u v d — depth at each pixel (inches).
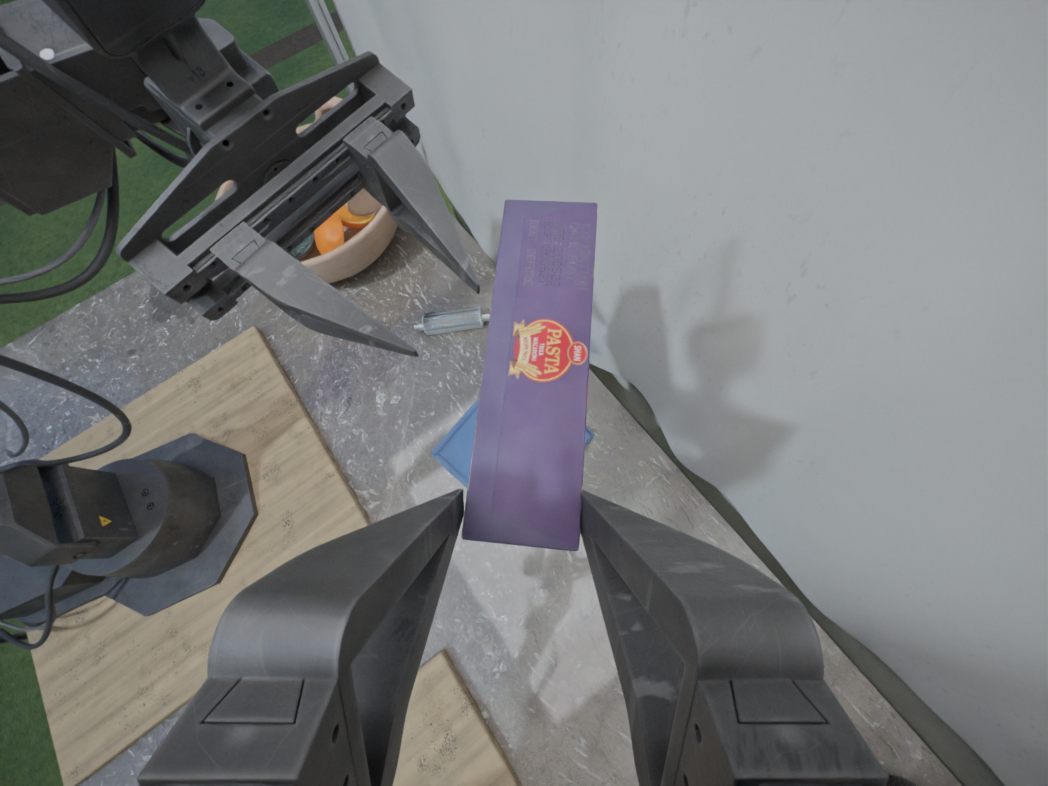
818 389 10.34
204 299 8.03
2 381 25.59
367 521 20.83
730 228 10.60
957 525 9.99
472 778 16.87
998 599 10.11
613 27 9.18
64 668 19.26
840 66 6.71
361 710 3.41
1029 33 4.83
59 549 15.08
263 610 2.55
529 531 5.19
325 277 23.54
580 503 5.26
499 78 14.15
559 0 10.43
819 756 2.12
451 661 18.87
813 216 8.47
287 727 2.21
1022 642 10.12
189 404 23.51
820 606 18.21
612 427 22.08
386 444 22.58
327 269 22.84
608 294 16.85
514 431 5.55
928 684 15.90
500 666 18.68
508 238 6.45
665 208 11.66
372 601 2.86
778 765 2.08
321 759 2.26
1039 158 5.11
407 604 4.14
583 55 10.75
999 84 5.22
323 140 7.93
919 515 10.78
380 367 24.21
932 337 7.38
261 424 22.80
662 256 13.28
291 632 2.47
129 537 17.47
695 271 12.73
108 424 23.42
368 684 3.54
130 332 26.21
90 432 23.32
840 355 9.16
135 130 9.15
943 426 8.66
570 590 19.54
